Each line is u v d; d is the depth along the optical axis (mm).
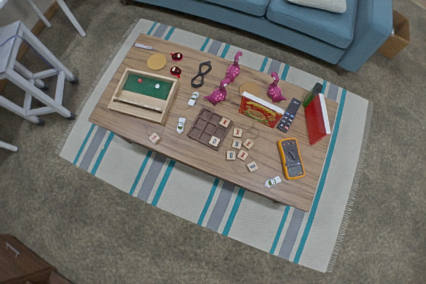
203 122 1017
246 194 1366
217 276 1246
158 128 1018
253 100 871
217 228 1314
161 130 1015
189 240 1300
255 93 1056
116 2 1781
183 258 1272
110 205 1347
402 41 1427
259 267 1259
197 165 976
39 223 1304
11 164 1405
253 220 1326
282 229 1312
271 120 951
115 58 1615
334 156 1427
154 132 1013
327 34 1215
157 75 1043
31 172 1392
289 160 944
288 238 1298
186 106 1045
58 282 1151
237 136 987
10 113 1511
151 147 995
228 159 960
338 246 1284
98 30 1698
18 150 1433
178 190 1370
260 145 999
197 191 1370
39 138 1457
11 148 1365
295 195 944
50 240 1278
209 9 1446
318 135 908
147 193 1364
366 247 1277
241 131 989
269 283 1234
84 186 1375
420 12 1839
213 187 1376
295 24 1253
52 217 1317
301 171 935
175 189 1372
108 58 1621
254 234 1305
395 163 1418
